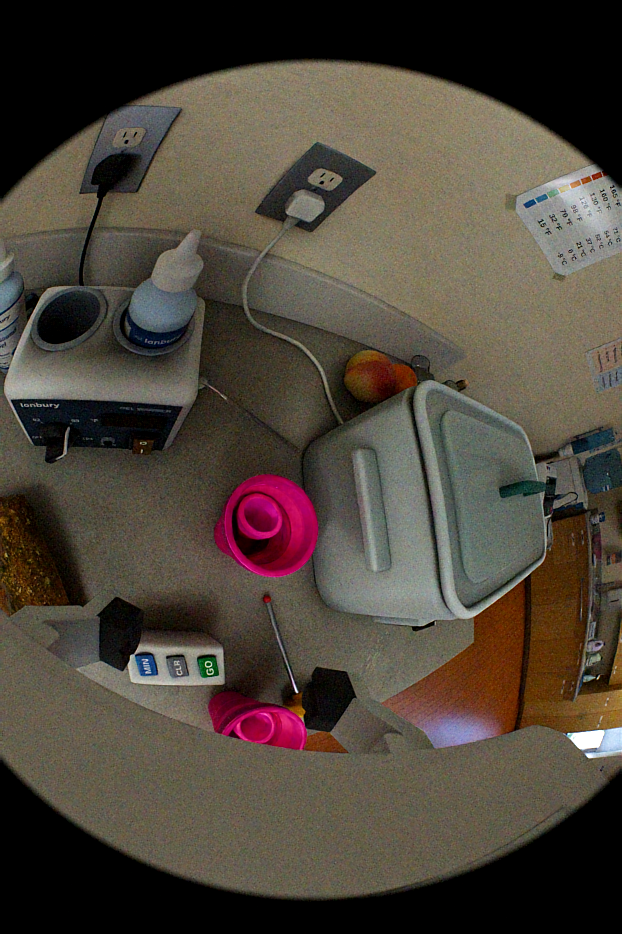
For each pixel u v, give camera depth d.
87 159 0.080
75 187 0.110
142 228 0.229
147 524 0.283
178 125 0.093
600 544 2.221
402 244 0.326
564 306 0.394
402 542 0.264
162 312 0.168
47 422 0.179
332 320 0.470
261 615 0.327
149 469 0.296
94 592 0.232
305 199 0.223
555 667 2.225
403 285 0.413
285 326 0.449
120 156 0.097
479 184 0.189
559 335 0.497
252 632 0.316
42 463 0.224
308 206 0.234
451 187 0.208
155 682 0.192
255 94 0.075
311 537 0.281
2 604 0.119
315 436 0.430
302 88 0.073
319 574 0.359
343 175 0.207
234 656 0.296
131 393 0.185
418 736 0.057
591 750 1.379
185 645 0.220
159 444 0.276
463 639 0.529
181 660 0.207
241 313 0.408
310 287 0.389
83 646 0.058
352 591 0.314
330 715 0.074
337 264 0.367
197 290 0.355
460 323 0.507
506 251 0.302
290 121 0.123
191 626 0.280
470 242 0.302
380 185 0.224
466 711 1.879
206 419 0.345
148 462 0.297
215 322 0.379
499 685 2.261
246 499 0.276
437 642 0.481
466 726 1.853
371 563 0.263
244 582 0.327
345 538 0.325
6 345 0.158
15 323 0.150
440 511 0.237
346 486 0.326
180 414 0.227
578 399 0.854
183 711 0.242
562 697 1.976
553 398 0.857
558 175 0.108
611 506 2.363
